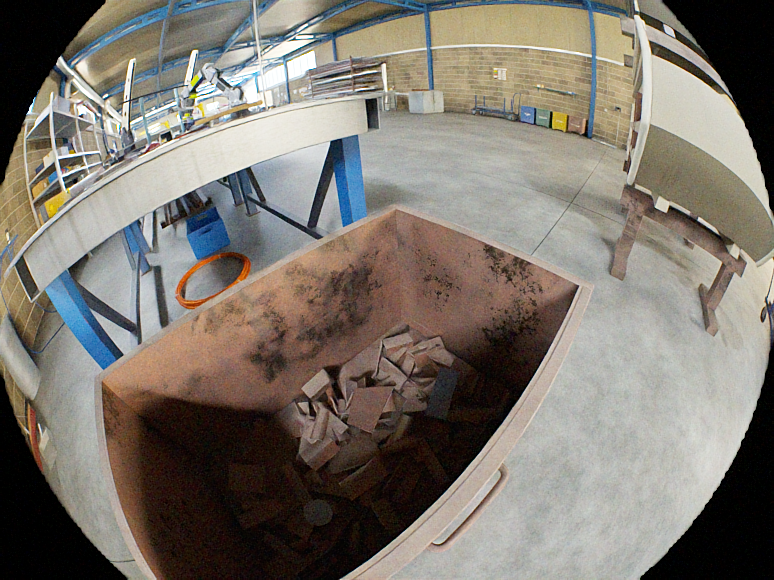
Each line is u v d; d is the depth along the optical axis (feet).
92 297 1.951
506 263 1.680
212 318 1.453
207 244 5.838
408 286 2.600
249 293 1.588
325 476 1.668
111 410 0.890
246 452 1.735
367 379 2.413
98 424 0.724
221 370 1.621
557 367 0.963
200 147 1.665
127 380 1.094
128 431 0.942
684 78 1.019
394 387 2.188
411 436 1.804
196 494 1.172
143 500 0.633
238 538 1.129
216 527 1.033
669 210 3.136
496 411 1.919
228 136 1.789
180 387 1.408
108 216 1.301
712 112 0.887
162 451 1.183
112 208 1.307
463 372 2.382
